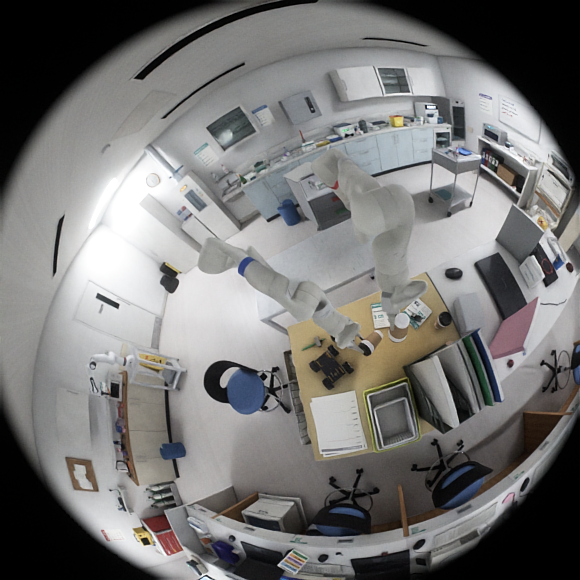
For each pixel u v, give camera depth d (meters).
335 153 0.356
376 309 0.793
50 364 0.725
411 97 1.189
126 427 1.349
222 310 2.617
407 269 0.289
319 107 1.682
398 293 0.296
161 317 3.467
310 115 1.674
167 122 1.218
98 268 2.095
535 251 0.312
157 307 3.429
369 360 0.720
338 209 1.548
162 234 2.725
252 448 1.514
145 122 0.751
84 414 0.901
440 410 0.339
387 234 0.271
